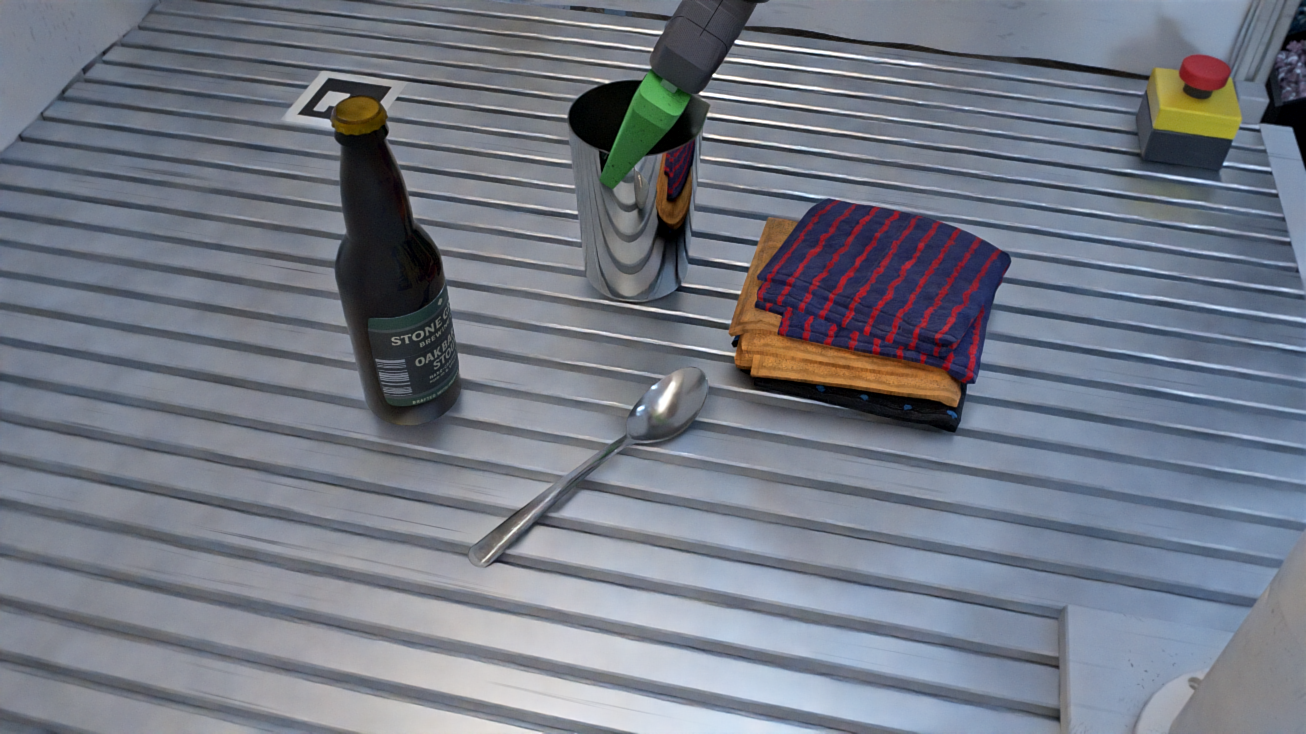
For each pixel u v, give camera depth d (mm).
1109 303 865
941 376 770
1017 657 663
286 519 732
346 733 619
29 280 886
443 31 1139
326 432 770
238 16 1160
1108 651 636
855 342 778
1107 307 861
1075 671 627
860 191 960
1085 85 1081
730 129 1022
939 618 671
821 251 830
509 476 743
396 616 669
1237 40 1051
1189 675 614
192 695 632
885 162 995
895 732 622
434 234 915
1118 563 698
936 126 1034
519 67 1092
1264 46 1021
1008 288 875
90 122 1028
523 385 800
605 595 680
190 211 937
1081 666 629
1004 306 865
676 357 820
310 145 1000
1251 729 502
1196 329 845
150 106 1045
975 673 645
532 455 755
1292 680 470
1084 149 1006
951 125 1031
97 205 940
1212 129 960
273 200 954
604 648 655
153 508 722
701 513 723
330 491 733
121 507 722
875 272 815
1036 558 702
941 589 688
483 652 659
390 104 1046
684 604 676
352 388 796
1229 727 517
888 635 676
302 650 652
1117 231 926
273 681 638
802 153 1007
